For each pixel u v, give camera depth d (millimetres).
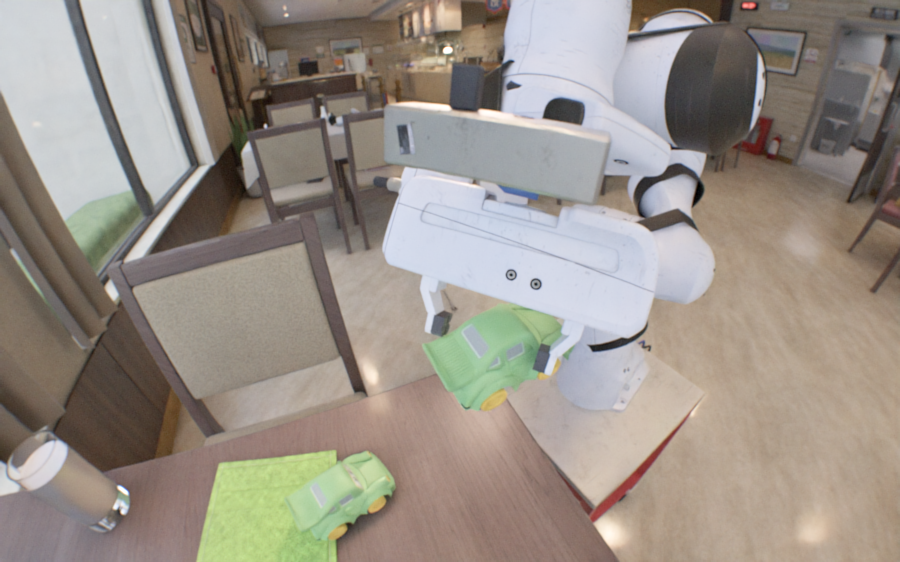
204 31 2888
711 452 1054
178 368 650
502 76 210
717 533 826
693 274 419
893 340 1338
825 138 5268
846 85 4600
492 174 128
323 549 322
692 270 419
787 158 4255
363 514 362
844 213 2769
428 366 1493
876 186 3209
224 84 3343
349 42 11571
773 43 3884
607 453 563
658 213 474
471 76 122
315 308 736
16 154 593
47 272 680
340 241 2478
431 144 132
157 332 606
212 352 671
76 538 286
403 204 258
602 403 632
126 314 1081
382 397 507
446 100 7628
